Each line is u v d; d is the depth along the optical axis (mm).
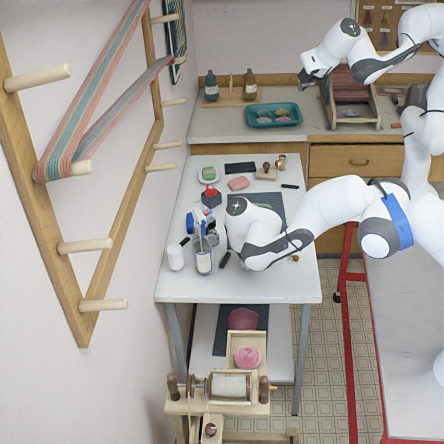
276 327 1917
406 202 955
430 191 1644
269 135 2080
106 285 930
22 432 597
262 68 2532
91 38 891
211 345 1869
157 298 1438
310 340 2181
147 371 1346
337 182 1015
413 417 1042
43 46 679
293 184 1883
